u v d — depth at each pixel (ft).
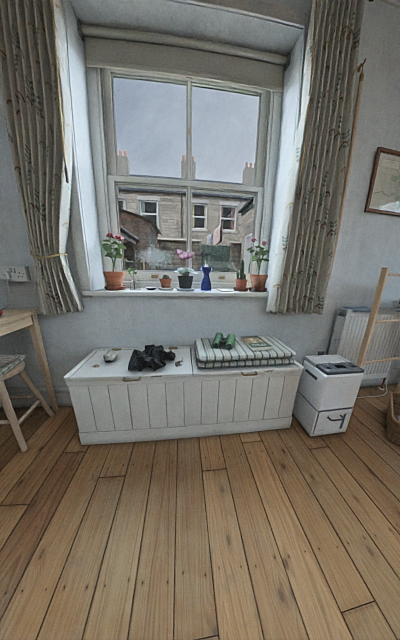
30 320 3.394
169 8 2.664
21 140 2.579
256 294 4.019
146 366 3.283
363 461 3.082
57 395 4.154
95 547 2.009
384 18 2.915
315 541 2.096
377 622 1.469
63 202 2.928
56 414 3.992
